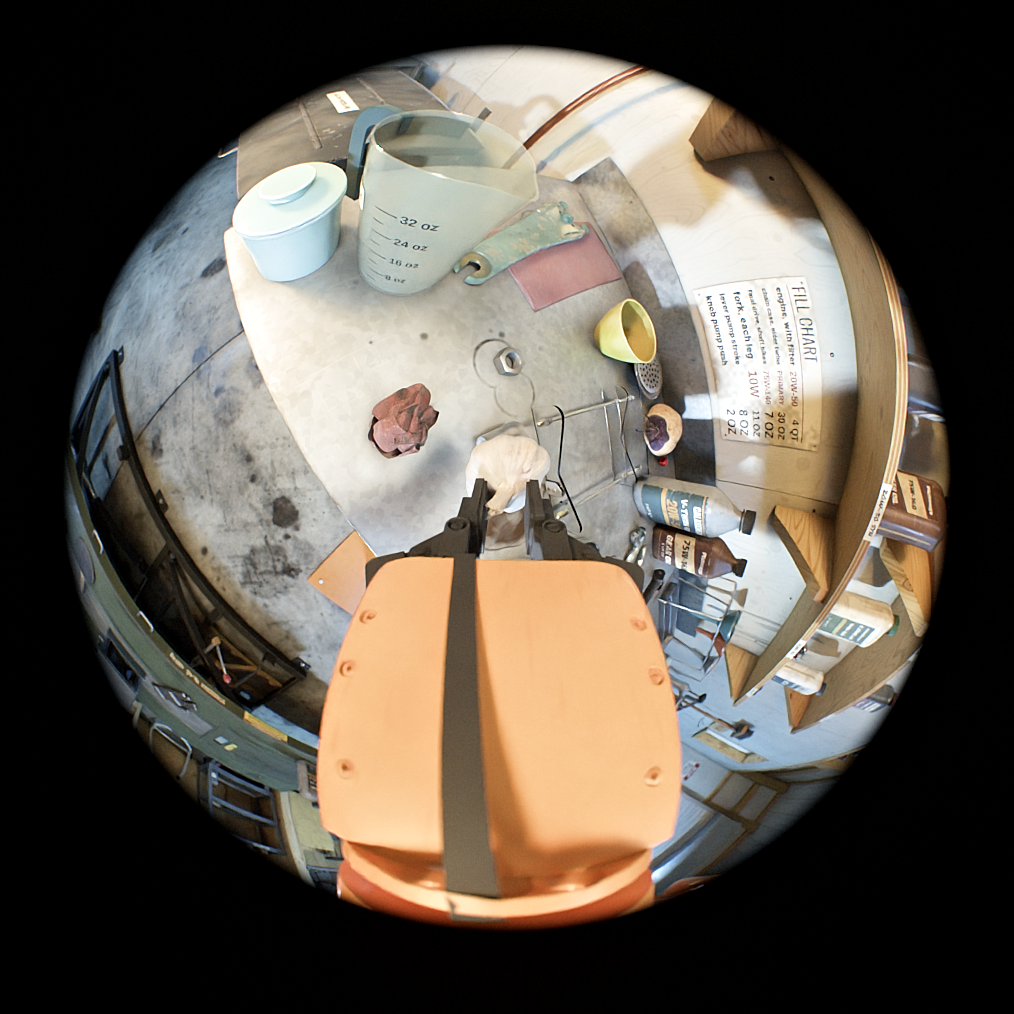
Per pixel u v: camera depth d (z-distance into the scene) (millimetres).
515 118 160
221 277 402
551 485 331
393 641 58
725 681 748
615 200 253
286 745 418
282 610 855
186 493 545
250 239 66
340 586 997
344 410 209
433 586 78
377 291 196
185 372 445
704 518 347
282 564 850
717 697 855
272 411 746
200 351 470
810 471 264
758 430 335
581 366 347
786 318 183
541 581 81
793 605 370
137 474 312
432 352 241
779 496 348
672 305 340
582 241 305
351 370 204
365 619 66
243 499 725
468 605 69
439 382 252
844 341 108
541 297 289
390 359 221
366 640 58
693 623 787
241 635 720
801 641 214
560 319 314
